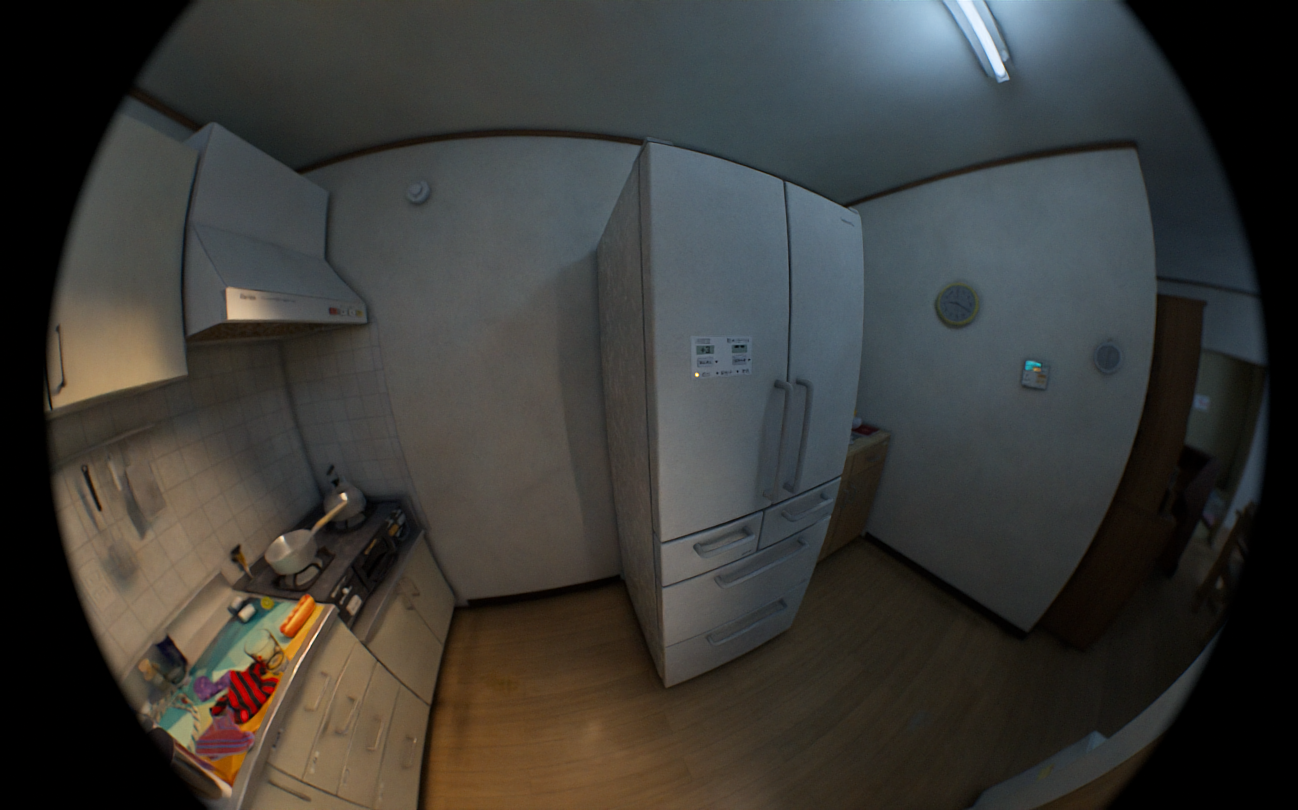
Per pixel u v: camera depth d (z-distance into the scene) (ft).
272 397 1.942
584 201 3.430
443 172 2.610
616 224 2.306
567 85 2.141
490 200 2.975
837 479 2.806
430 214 2.712
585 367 3.995
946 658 2.131
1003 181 1.877
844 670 2.676
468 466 3.645
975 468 3.173
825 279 2.082
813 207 1.891
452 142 2.517
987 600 2.474
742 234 1.720
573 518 4.438
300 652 0.722
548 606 4.340
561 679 2.953
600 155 3.315
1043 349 1.997
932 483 3.987
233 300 0.708
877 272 4.732
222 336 0.968
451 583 3.838
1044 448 2.022
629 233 1.921
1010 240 2.133
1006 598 2.143
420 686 1.908
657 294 1.614
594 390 4.116
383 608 1.951
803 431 2.141
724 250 1.700
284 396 2.174
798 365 2.148
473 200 2.888
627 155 3.442
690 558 2.203
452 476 3.575
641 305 1.827
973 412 3.231
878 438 4.663
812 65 1.675
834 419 2.500
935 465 3.946
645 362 1.920
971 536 3.086
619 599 4.623
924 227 3.504
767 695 2.607
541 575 4.454
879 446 4.709
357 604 1.682
